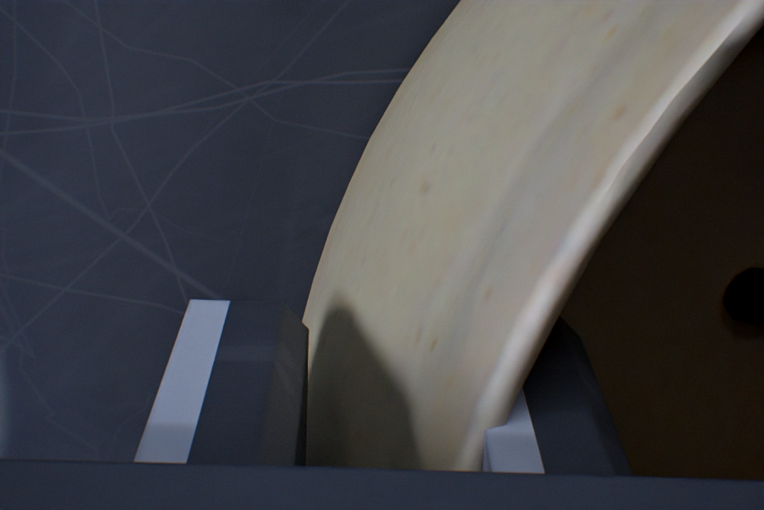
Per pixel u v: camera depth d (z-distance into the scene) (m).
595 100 0.120
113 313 0.220
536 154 0.126
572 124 0.121
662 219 0.222
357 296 0.145
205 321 0.136
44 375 0.220
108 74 0.212
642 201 0.220
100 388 0.223
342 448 0.140
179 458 0.108
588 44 0.130
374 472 0.079
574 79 0.128
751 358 0.232
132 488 0.077
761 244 0.227
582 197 0.114
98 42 0.210
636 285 0.223
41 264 0.216
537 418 0.117
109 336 0.221
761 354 0.232
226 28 0.215
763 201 0.225
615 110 0.117
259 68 0.217
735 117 0.221
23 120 0.210
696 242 0.224
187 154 0.218
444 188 0.137
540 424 0.116
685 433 0.232
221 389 0.121
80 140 0.213
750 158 0.223
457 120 0.141
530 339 0.114
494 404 0.115
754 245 0.227
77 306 0.219
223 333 0.133
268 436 0.114
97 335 0.221
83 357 0.221
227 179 0.220
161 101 0.215
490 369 0.115
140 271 0.220
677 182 0.221
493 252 0.122
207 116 0.217
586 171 0.116
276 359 0.128
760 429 0.235
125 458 0.226
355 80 0.222
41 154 0.212
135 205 0.217
